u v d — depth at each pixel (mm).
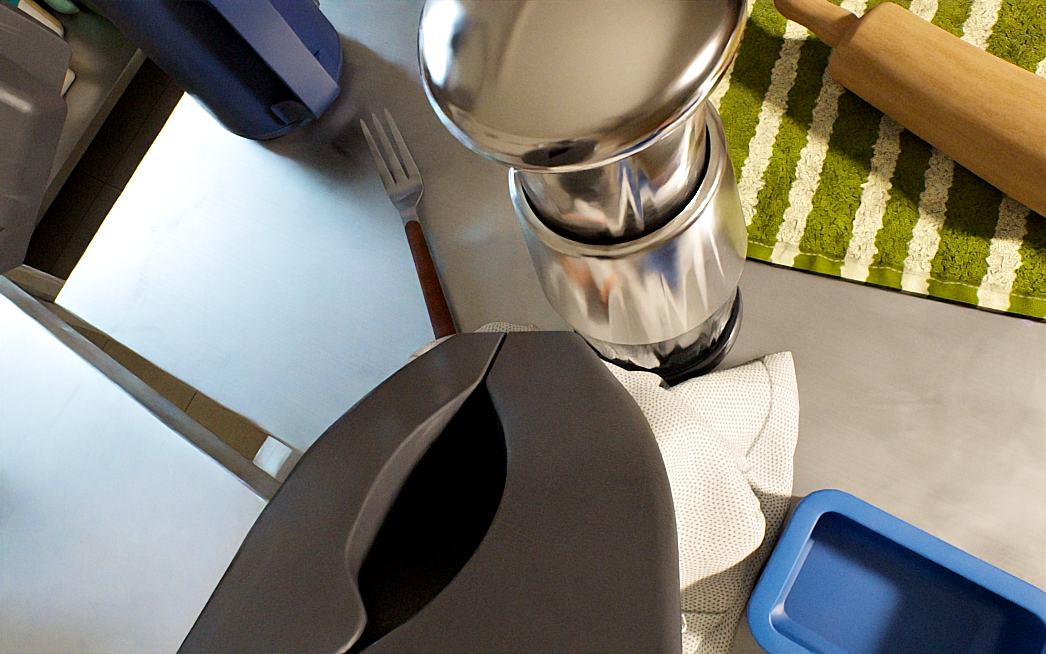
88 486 450
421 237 376
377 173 417
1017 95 275
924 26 297
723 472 260
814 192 330
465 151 403
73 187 1810
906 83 297
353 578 87
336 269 403
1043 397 280
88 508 445
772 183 337
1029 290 289
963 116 285
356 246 404
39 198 198
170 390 1506
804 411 305
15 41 231
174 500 427
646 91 113
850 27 318
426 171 406
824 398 304
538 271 224
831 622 269
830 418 301
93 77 1580
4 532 458
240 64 378
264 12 338
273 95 405
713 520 263
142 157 1765
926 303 304
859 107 336
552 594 79
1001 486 274
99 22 1639
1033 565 264
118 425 458
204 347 414
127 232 463
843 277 314
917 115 300
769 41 362
